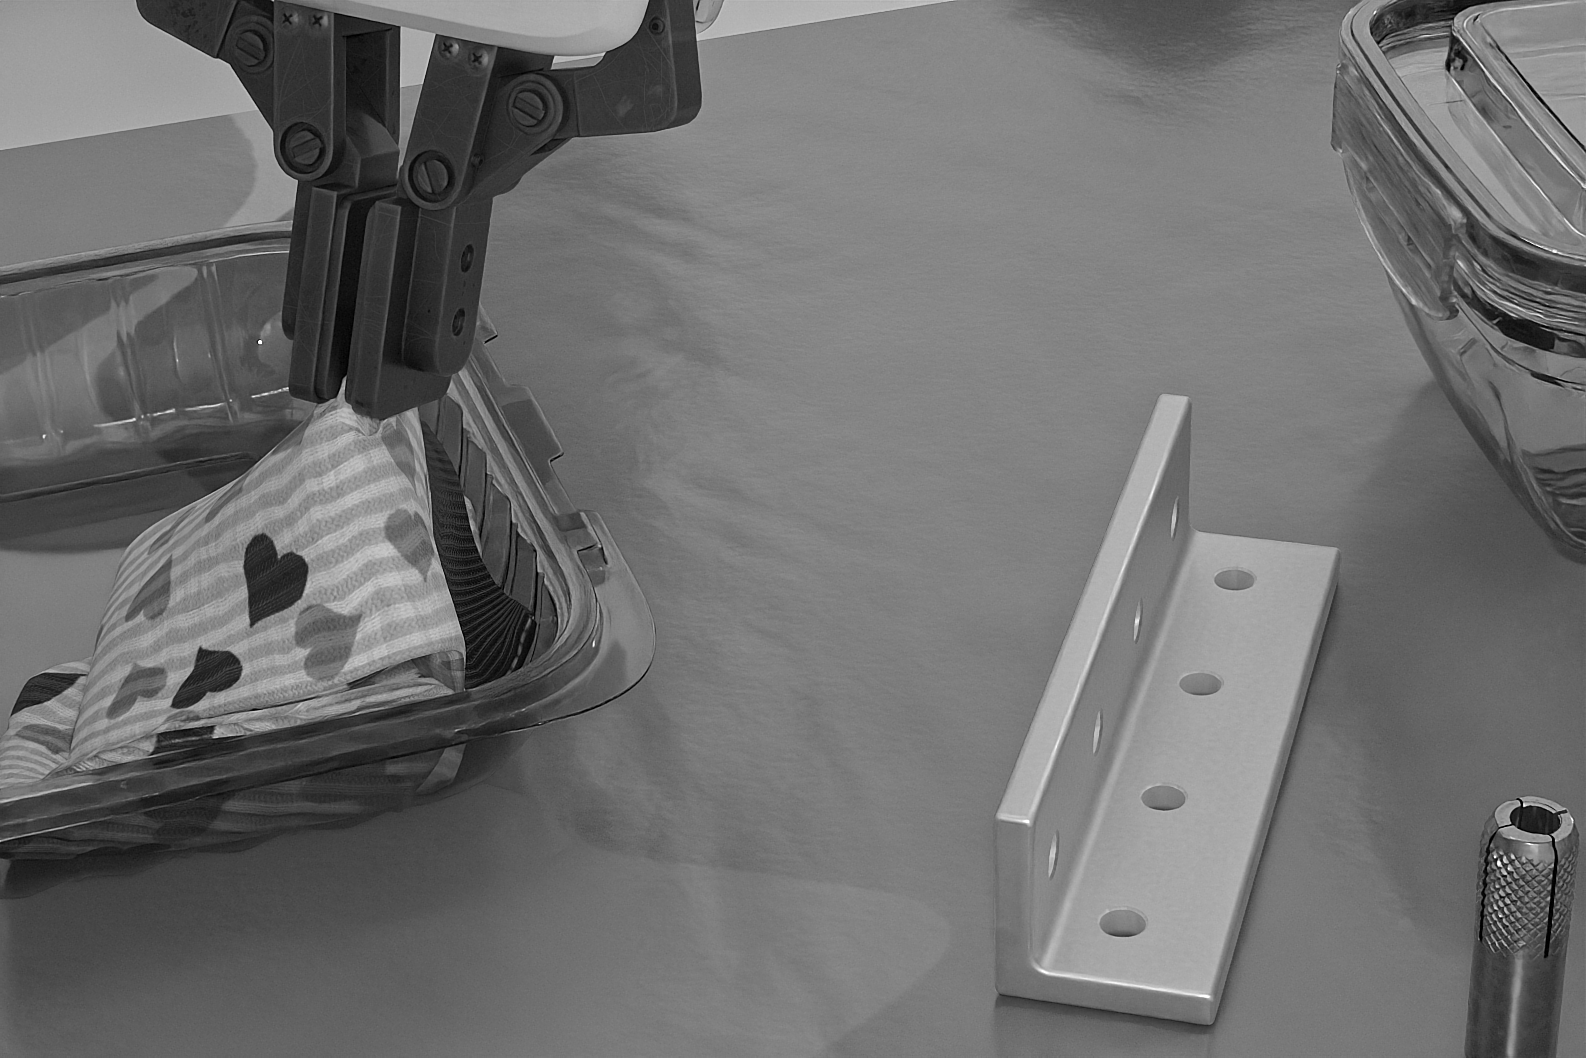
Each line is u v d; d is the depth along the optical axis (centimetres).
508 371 85.5
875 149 95.3
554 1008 65.0
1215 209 91.6
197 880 68.6
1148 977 64.0
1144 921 65.5
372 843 69.5
